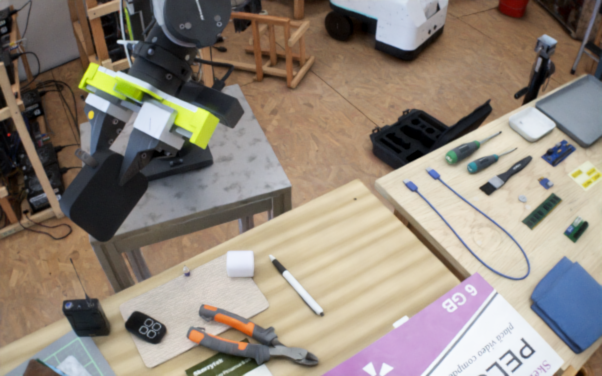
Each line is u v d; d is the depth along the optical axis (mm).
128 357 682
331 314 745
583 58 2873
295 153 2133
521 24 3136
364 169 2070
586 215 940
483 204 960
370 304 757
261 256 819
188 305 746
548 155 1064
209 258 814
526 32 3052
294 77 2475
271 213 962
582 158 1068
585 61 2846
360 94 2447
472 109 2388
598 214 942
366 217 881
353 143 2185
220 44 2789
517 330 645
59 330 704
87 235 1800
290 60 2362
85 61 2551
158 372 669
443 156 1058
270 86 2485
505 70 2672
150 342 691
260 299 757
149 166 926
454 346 632
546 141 1106
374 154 2124
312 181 2017
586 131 1139
